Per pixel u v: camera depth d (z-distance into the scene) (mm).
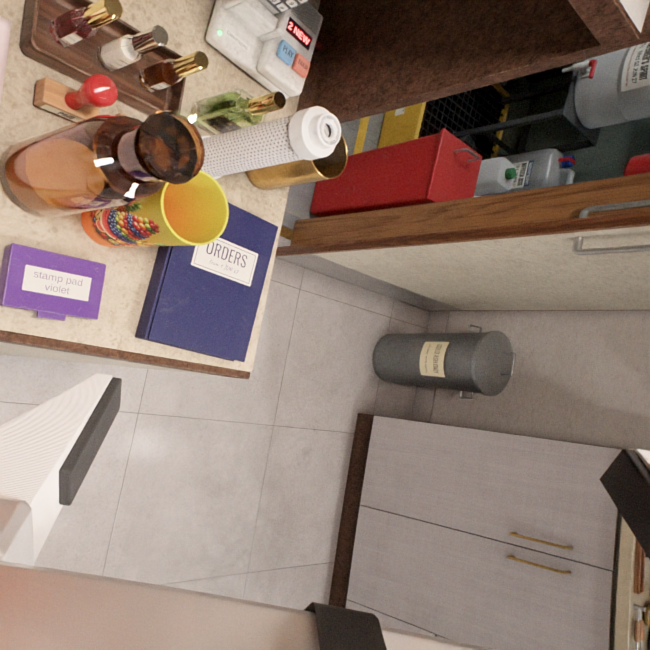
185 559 2074
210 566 2151
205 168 738
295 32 812
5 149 613
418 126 2509
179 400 2013
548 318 2670
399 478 2423
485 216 1865
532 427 2625
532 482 2138
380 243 1959
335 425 2570
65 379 1736
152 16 715
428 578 2293
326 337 2495
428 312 2984
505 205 1836
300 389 2410
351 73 829
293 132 641
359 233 2129
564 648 2016
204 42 765
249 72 801
